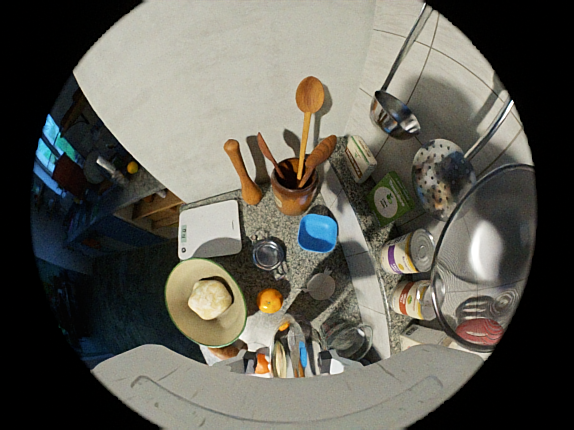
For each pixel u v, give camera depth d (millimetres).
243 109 236
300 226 385
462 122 55
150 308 949
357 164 259
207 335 239
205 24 58
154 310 948
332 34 106
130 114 129
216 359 245
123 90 79
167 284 266
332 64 168
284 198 326
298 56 152
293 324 202
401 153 186
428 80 68
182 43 73
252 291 345
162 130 203
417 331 122
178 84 138
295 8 58
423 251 144
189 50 91
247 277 360
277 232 410
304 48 137
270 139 329
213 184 425
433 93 75
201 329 253
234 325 267
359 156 245
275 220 424
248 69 161
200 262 304
